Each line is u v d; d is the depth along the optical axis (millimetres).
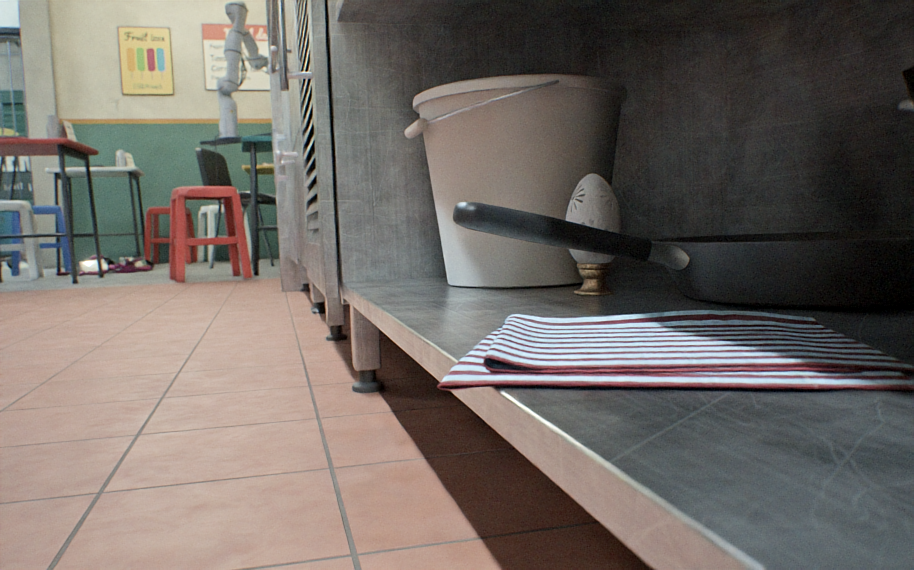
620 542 529
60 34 6143
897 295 538
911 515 176
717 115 1150
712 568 169
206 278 3970
